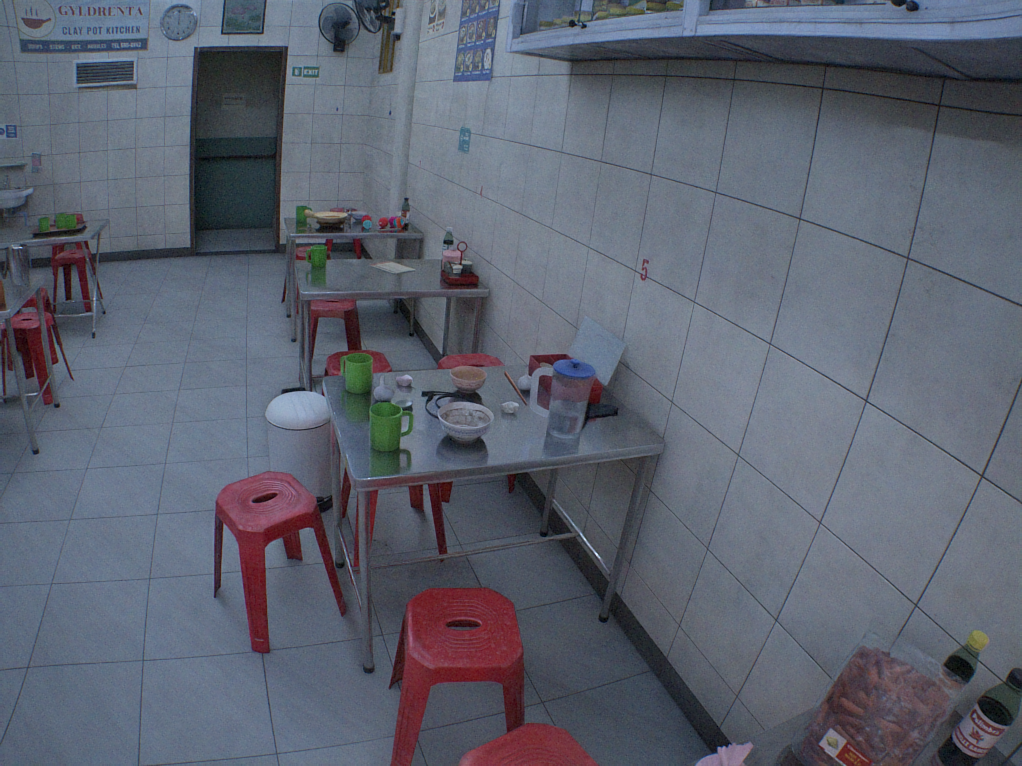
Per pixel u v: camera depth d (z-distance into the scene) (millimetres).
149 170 5383
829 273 1215
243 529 1680
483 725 1669
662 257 1771
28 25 4318
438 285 2996
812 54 1064
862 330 1147
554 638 2024
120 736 1385
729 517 1566
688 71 1560
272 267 5755
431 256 4010
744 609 1512
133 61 4834
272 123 6849
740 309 1488
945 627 953
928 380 1004
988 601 872
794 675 1332
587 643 2014
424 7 3952
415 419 1751
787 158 1284
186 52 5020
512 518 2627
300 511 1781
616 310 2025
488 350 3142
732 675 1549
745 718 1490
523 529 2565
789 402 1355
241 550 1698
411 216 4456
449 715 1688
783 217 1322
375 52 5626
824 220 1210
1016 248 807
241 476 2648
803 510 1324
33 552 1942
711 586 1639
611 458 1729
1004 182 809
